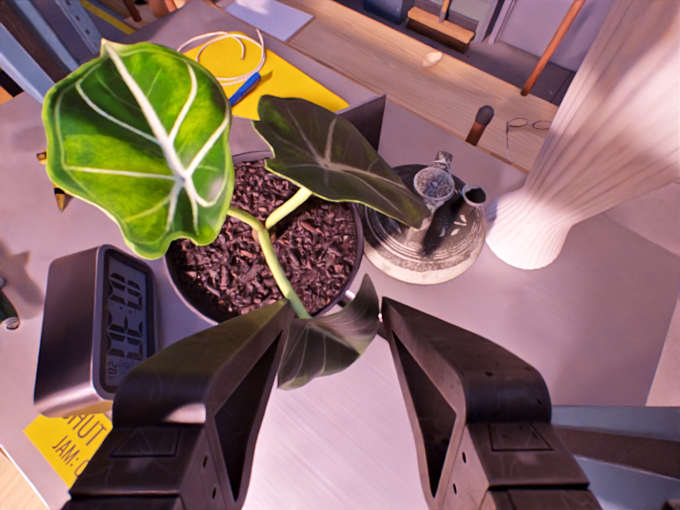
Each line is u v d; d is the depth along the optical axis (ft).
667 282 1.183
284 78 1.580
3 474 1.340
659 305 1.143
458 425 0.234
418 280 0.977
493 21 5.934
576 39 5.426
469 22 5.920
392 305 0.416
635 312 1.129
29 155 1.341
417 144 1.438
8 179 1.285
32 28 1.219
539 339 1.077
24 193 1.259
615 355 1.062
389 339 0.431
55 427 0.920
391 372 1.016
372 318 0.430
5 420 0.925
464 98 2.927
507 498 0.185
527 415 0.224
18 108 1.454
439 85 2.993
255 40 1.724
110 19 6.058
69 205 1.242
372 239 0.984
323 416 0.956
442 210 0.974
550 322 1.103
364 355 1.036
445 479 0.261
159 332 1.046
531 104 2.921
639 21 0.548
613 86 0.632
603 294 1.154
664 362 3.634
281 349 0.413
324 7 3.484
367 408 0.969
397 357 0.394
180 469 0.192
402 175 1.047
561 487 0.192
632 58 0.581
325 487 0.881
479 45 6.084
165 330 1.049
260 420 0.341
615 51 0.616
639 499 0.547
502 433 0.217
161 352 0.258
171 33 1.727
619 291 1.161
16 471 1.346
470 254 0.978
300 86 1.558
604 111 0.667
